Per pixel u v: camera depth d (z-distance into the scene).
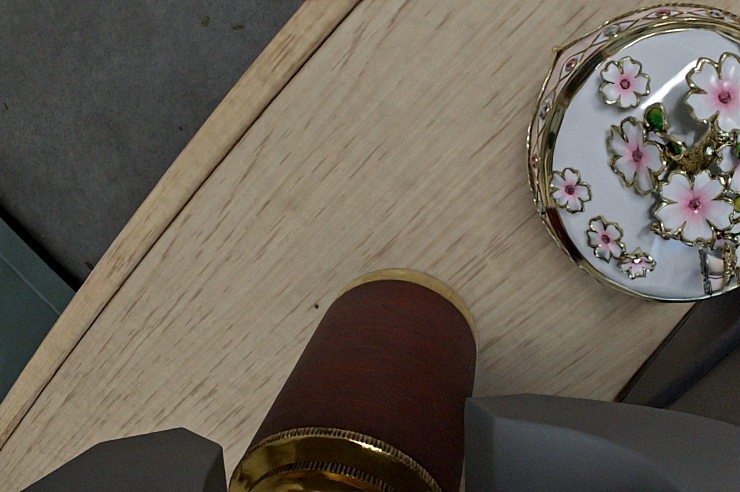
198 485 0.066
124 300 0.235
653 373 0.194
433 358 0.168
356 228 0.207
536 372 0.213
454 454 0.149
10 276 1.150
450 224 0.201
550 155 0.139
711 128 0.112
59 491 0.067
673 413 0.081
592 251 0.143
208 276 0.224
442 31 0.181
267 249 0.216
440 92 0.187
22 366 1.046
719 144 0.113
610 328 0.203
